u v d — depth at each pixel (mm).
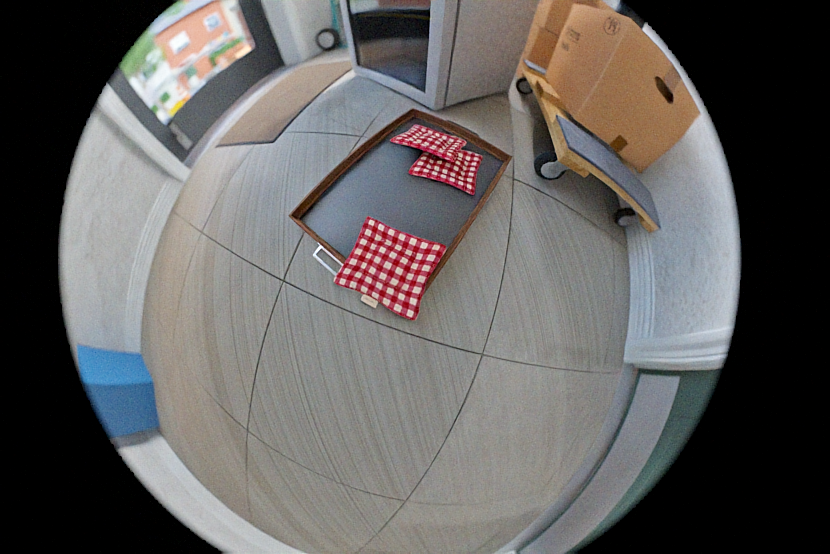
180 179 436
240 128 512
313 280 339
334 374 293
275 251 357
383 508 186
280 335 311
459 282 333
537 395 263
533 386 269
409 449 247
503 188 387
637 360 194
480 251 348
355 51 440
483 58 322
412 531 145
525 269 336
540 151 429
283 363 296
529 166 409
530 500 148
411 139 381
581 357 274
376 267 298
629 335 258
